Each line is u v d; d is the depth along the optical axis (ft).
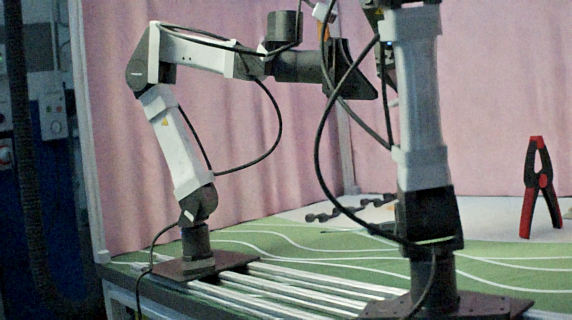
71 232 8.552
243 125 6.091
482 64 5.386
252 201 6.136
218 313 3.244
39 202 6.848
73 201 8.583
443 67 5.801
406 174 2.315
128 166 5.219
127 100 5.249
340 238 4.625
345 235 4.710
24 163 6.706
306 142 6.695
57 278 8.393
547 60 4.825
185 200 3.855
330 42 3.497
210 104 5.830
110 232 5.125
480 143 5.488
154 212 5.443
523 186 5.168
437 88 2.258
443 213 2.323
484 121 5.438
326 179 6.812
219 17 5.925
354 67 2.350
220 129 5.893
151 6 5.431
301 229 5.230
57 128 8.190
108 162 5.146
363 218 5.326
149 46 3.809
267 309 2.910
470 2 5.384
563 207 4.419
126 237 5.218
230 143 6.000
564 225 3.851
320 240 4.659
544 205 4.622
